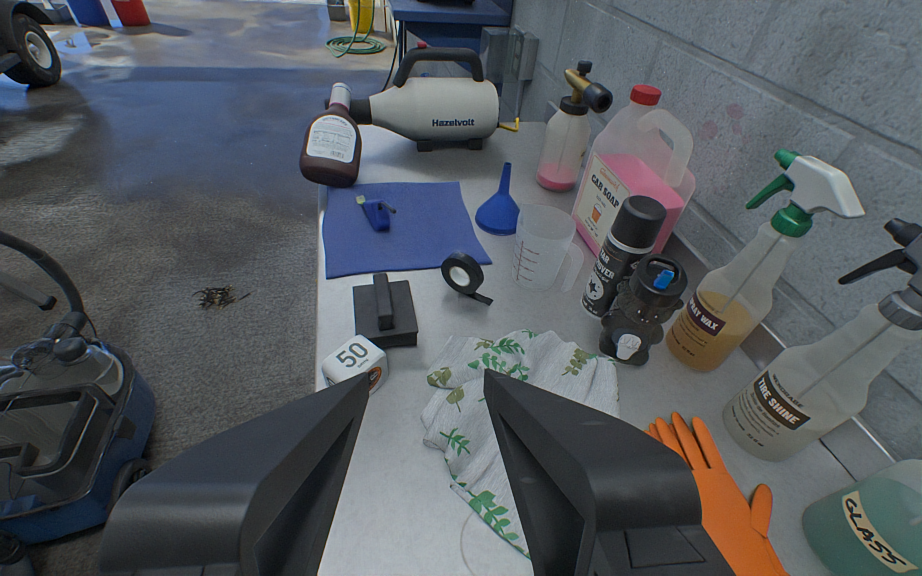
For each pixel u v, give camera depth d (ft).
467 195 2.876
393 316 1.751
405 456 1.534
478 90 3.102
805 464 1.660
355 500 1.410
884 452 1.521
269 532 0.305
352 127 2.767
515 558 1.331
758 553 1.369
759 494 1.513
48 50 10.082
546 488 0.348
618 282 1.932
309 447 0.281
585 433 0.276
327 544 1.310
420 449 1.558
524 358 1.725
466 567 1.301
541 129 3.813
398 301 1.926
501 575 1.294
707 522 1.424
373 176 2.941
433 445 1.551
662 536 0.219
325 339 1.882
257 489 0.210
